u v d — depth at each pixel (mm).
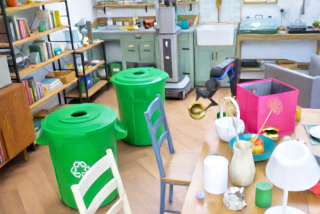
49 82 4281
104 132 2637
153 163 3452
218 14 5447
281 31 4975
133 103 3601
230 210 1580
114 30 5482
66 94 5070
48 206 2921
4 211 2897
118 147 3807
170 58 4836
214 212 1574
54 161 2782
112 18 5953
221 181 1675
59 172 2773
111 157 1808
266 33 4935
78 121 2630
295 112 2195
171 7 4589
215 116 2553
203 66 5344
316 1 5042
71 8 5196
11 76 3577
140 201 2905
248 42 5518
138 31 5293
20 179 3335
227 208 1594
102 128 2595
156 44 5326
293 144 1353
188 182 2332
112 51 6213
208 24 5469
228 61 2260
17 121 3386
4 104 3200
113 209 1811
